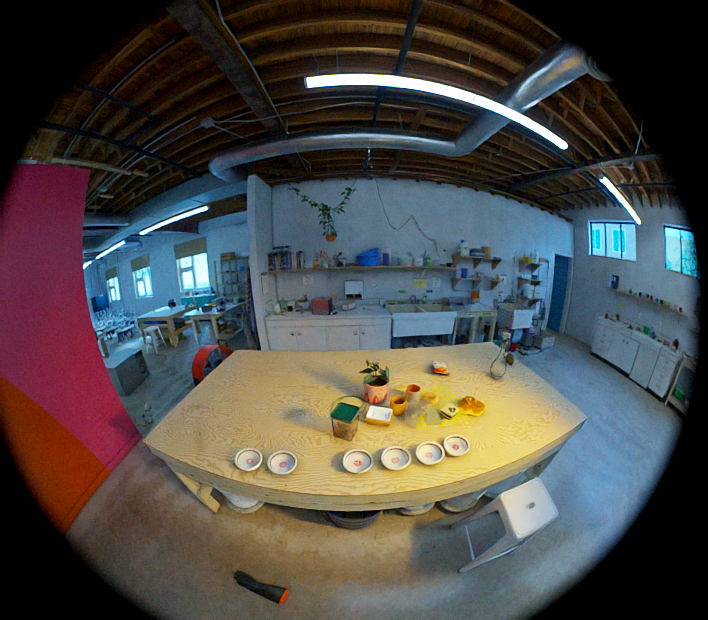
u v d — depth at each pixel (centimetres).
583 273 259.0
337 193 295.4
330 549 71.9
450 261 316.4
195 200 257.1
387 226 307.1
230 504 92.0
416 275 326.2
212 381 122.0
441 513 88.5
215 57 41.3
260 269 275.4
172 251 581.6
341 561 62.7
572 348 261.7
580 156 86.7
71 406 54.4
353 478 59.9
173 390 233.2
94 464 54.2
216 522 77.6
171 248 578.5
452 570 40.9
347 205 300.5
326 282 335.6
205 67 57.5
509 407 80.5
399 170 320.1
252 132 171.2
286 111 142.2
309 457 70.2
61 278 56.5
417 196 290.0
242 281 572.3
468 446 62.8
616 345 140.3
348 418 76.7
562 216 263.9
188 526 64.7
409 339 356.9
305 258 326.2
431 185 282.6
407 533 79.0
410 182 283.9
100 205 161.4
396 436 79.3
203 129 143.6
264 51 58.4
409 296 336.2
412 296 336.0
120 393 186.0
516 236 292.3
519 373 107.4
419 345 313.3
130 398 188.8
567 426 50.4
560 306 342.4
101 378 100.0
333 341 294.7
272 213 306.8
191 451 63.1
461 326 325.5
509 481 76.4
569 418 54.0
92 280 560.4
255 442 76.0
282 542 74.4
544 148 122.6
